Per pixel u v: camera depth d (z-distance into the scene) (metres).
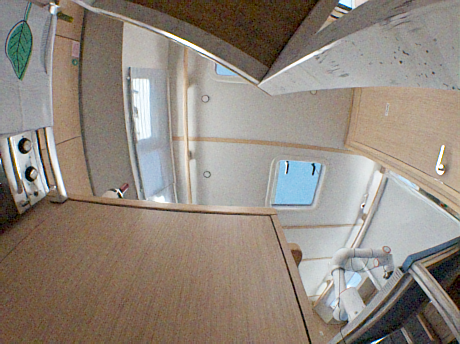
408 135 0.768
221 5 0.238
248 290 0.251
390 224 1.362
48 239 0.266
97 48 0.762
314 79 0.124
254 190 1.646
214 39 0.241
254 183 1.619
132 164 1.121
